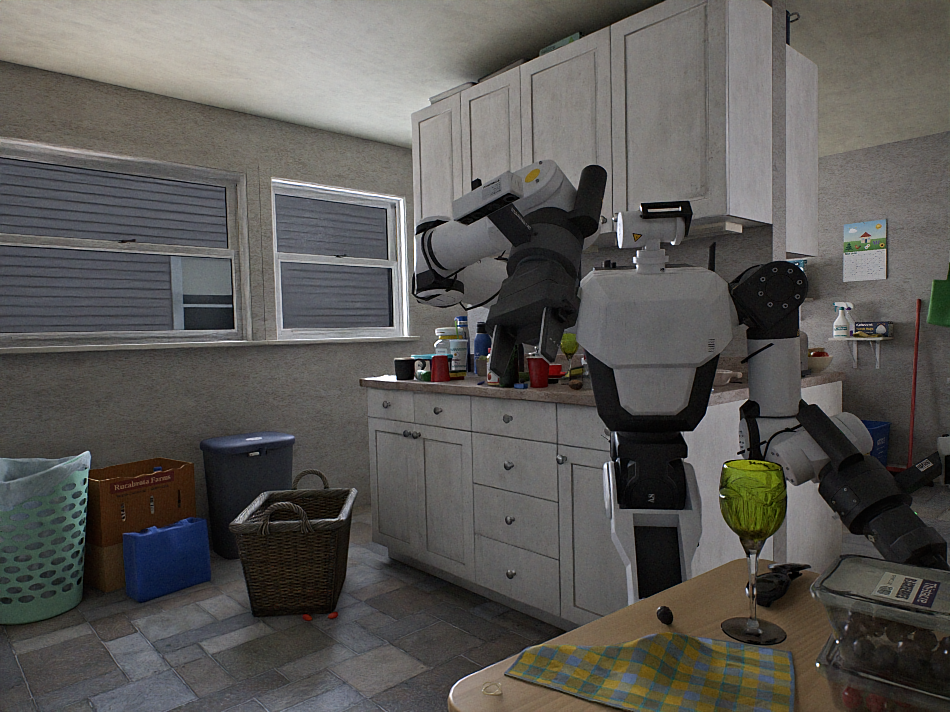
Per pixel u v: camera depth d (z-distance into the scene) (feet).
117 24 8.553
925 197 14.676
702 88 6.959
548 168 2.646
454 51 9.629
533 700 2.077
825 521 8.933
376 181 14.031
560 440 7.403
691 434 6.415
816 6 8.535
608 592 7.011
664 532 3.949
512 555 8.082
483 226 2.949
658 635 2.309
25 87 9.756
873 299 15.552
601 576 7.070
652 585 3.818
